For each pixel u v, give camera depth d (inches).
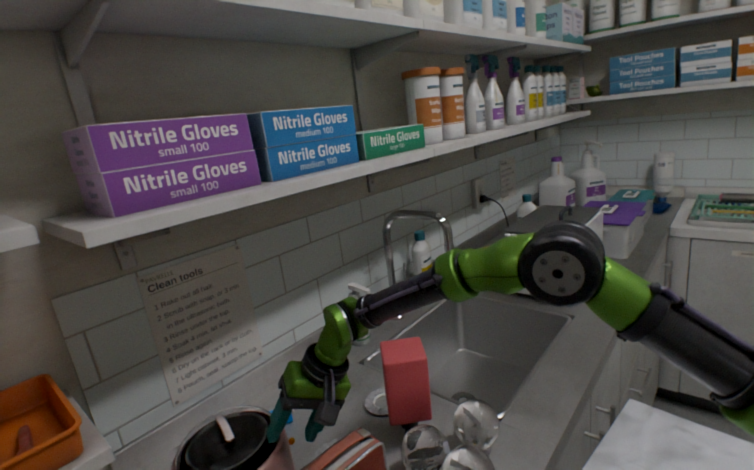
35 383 25.04
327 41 38.18
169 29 27.89
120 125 21.91
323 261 43.10
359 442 24.61
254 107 35.96
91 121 26.73
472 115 54.23
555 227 16.30
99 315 28.11
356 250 46.79
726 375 13.81
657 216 74.38
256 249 36.88
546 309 46.54
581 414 33.72
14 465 18.29
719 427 70.83
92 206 24.01
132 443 30.20
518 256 16.24
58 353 26.79
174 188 24.26
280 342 39.75
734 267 64.10
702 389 71.67
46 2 19.97
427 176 56.96
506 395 45.79
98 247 28.01
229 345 35.56
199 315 33.31
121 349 29.32
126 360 29.62
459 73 47.46
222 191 26.54
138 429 30.62
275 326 39.15
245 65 35.02
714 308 67.31
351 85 44.56
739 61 68.24
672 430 26.98
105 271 28.44
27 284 25.31
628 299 14.76
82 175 23.61
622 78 79.89
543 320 46.62
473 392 46.88
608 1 77.92
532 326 47.74
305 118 30.93
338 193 44.37
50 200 25.84
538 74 69.61
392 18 34.63
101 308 28.17
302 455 30.21
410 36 39.06
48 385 24.52
